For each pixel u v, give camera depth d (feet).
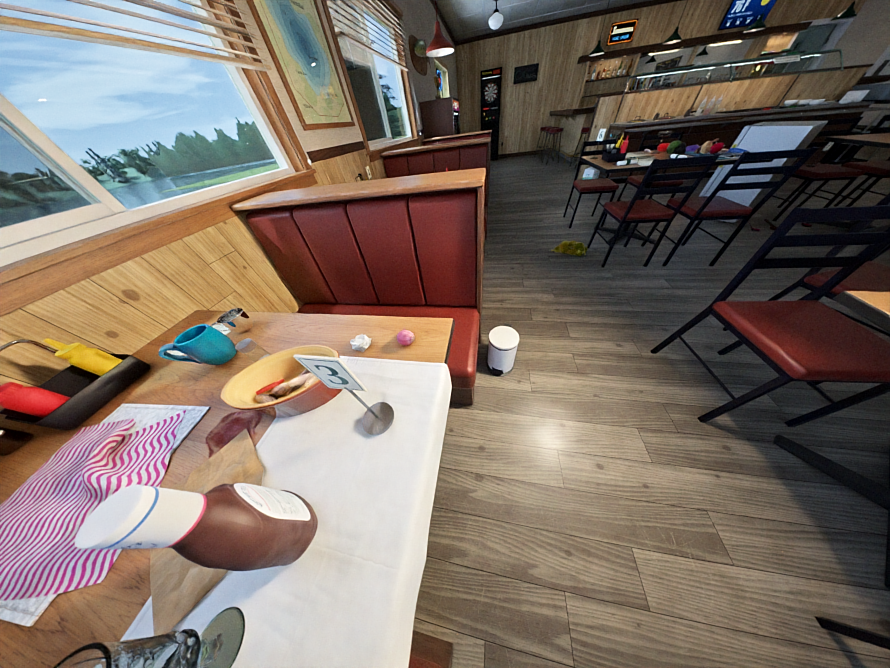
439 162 6.866
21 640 0.831
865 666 1.654
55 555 1.022
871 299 1.594
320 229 3.039
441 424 1.497
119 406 1.703
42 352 1.725
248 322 2.209
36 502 1.214
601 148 12.903
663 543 2.364
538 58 18.825
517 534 2.572
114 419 1.599
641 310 4.988
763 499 2.500
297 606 0.845
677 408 3.369
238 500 0.741
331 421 1.410
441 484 3.029
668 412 3.344
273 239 3.292
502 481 2.972
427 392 1.482
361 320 2.148
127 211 2.270
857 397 2.386
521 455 3.172
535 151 23.708
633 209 5.647
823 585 1.993
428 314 3.546
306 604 0.847
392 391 1.521
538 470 3.013
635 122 10.787
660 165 4.498
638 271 6.090
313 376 1.455
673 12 15.899
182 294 2.585
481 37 18.440
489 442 3.352
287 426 1.418
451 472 3.121
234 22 2.904
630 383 3.760
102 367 1.718
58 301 1.789
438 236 2.807
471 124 22.948
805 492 2.487
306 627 0.804
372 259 3.220
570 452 3.123
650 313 4.887
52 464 1.380
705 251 6.434
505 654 1.979
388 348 1.829
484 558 2.459
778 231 2.334
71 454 1.420
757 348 2.539
